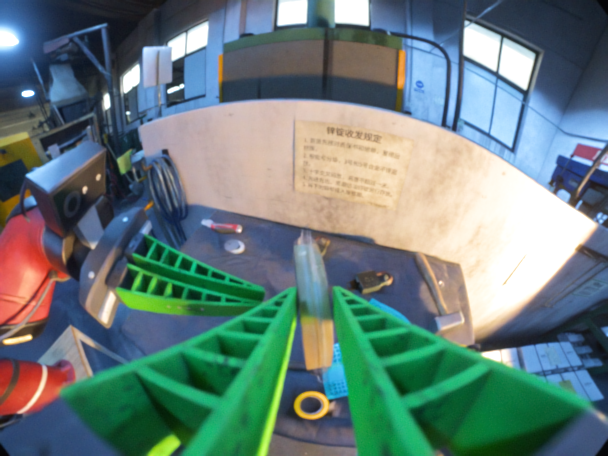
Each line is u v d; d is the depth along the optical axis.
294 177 0.558
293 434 0.188
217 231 0.593
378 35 0.344
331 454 0.454
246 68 0.527
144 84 0.504
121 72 3.350
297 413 0.229
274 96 0.583
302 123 0.453
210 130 0.534
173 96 6.410
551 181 0.459
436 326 0.323
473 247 0.484
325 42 0.411
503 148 2.321
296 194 0.592
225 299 0.134
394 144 0.414
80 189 0.065
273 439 0.540
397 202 0.503
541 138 1.465
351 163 0.482
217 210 0.746
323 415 0.223
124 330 0.286
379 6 1.578
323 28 0.377
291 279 0.477
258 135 0.507
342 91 0.515
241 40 0.449
